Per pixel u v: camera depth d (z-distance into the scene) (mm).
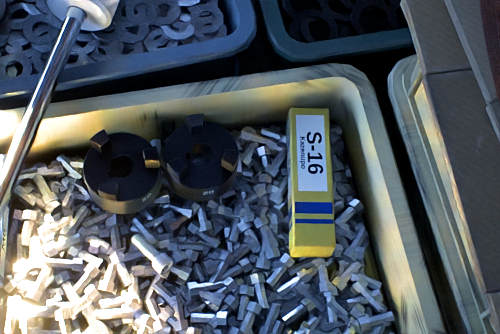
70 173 743
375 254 748
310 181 715
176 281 715
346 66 745
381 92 837
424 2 593
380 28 854
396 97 735
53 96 758
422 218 765
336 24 817
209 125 731
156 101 718
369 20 857
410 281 671
